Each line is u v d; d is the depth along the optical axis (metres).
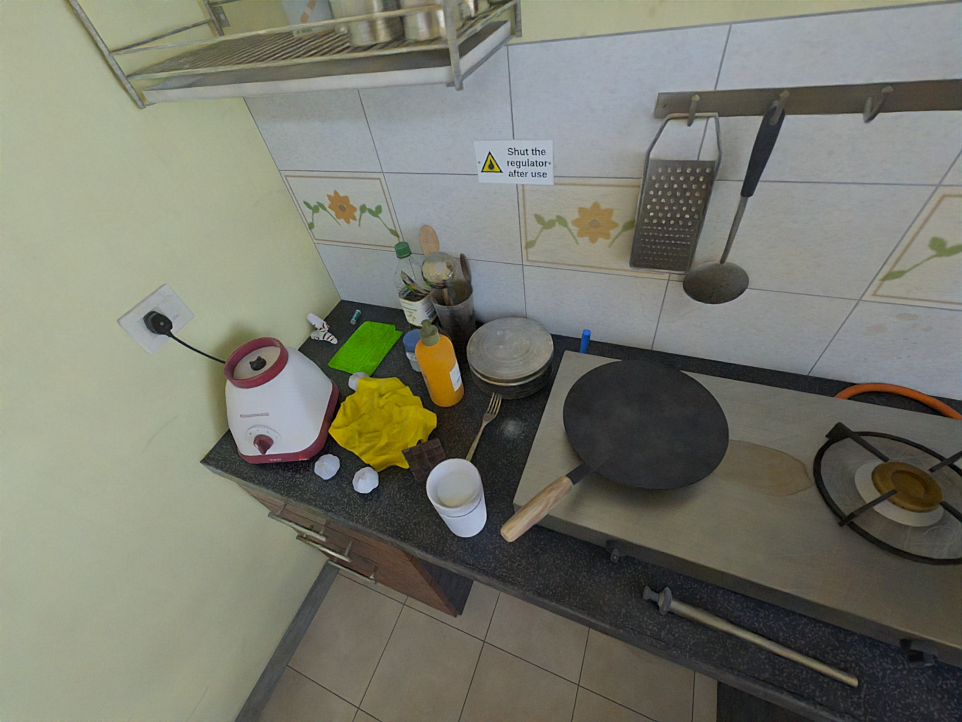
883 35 0.485
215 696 1.129
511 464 0.827
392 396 0.947
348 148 0.878
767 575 0.566
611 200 0.746
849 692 0.537
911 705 0.521
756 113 0.578
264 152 0.959
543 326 1.042
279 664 1.335
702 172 0.630
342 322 1.215
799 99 0.550
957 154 0.534
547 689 1.227
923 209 0.587
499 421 0.900
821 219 0.643
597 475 0.699
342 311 1.251
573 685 1.224
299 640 1.407
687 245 0.721
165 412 0.863
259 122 0.917
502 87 0.679
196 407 0.923
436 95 0.729
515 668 1.273
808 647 0.573
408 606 1.436
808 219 0.650
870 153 0.565
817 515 0.606
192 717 1.072
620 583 0.660
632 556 0.662
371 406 0.962
